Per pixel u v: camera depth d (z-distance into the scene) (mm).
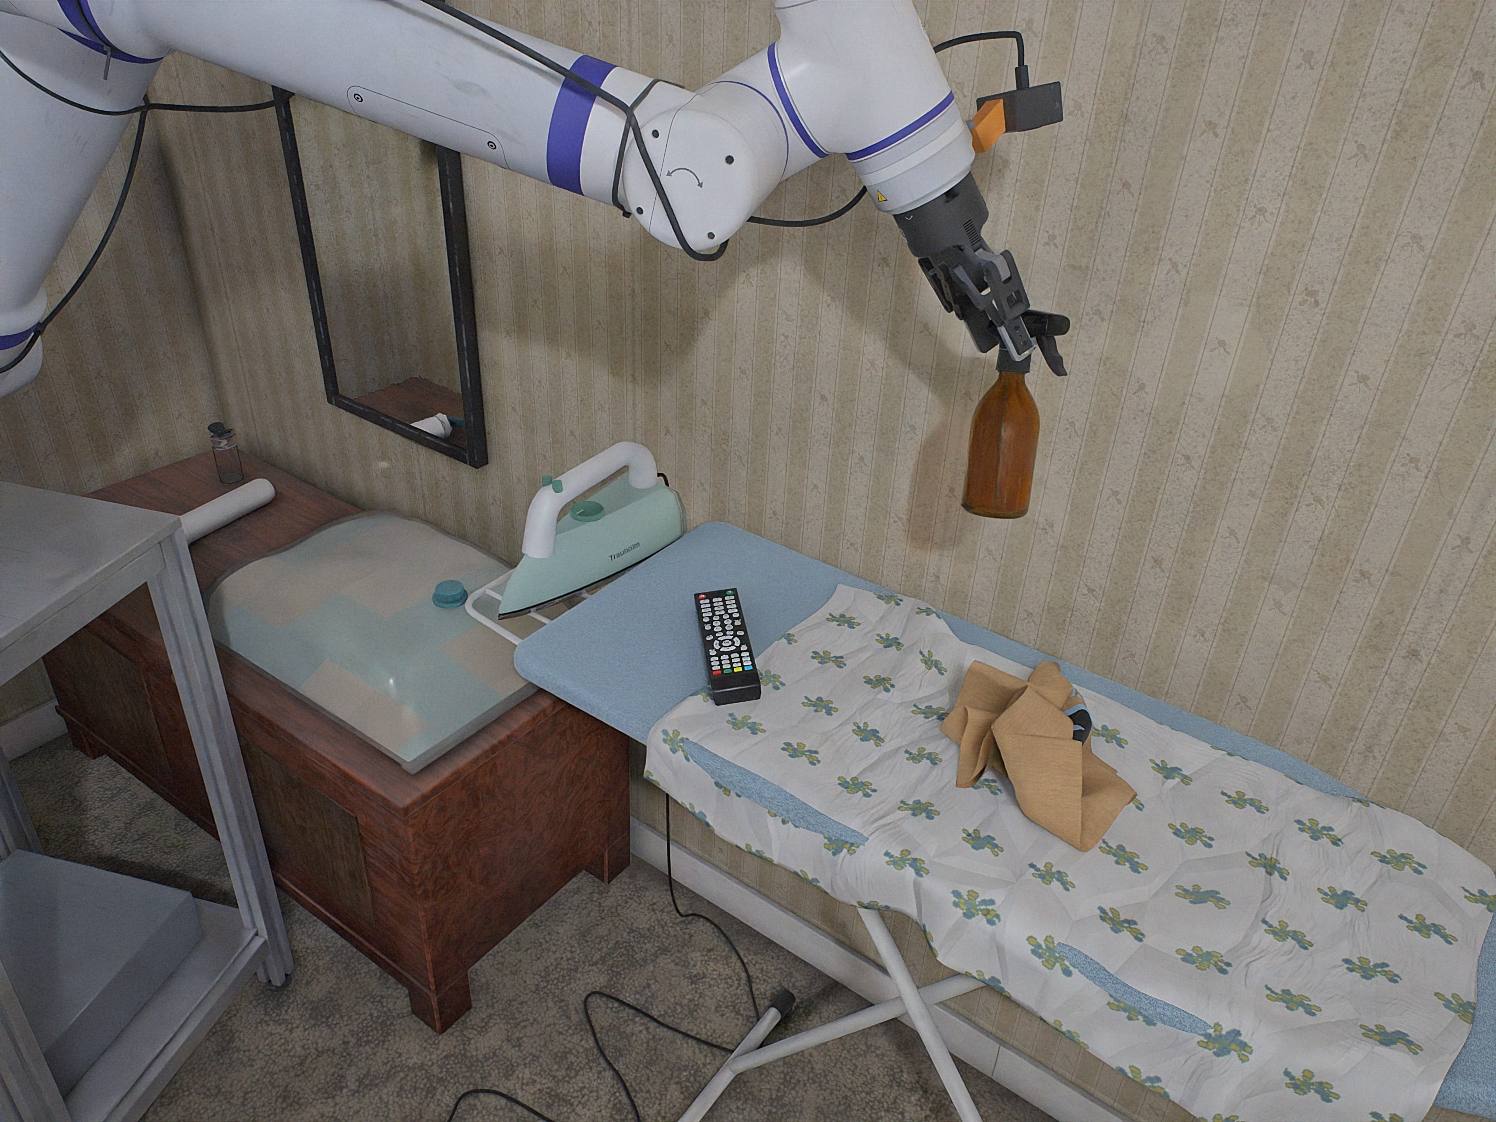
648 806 2077
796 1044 1615
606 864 2060
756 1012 1868
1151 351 1176
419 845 1600
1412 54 950
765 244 1406
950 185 951
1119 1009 913
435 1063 1774
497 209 1662
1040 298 1223
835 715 1160
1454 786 1181
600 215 1548
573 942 1976
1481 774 1160
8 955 1616
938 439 1374
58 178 1131
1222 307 1117
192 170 2090
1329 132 1006
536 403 1792
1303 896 988
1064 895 976
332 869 1781
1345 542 1142
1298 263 1062
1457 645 1121
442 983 1767
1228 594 1237
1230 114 1045
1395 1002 903
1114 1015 919
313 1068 1759
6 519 1394
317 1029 1814
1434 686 1150
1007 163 1184
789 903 1944
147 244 2158
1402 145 979
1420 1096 840
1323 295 1061
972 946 969
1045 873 996
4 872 1739
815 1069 1795
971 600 1445
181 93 2009
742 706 1167
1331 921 967
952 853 1009
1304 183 1033
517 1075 1763
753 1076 1780
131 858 2092
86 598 1304
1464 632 1112
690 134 803
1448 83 944
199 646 1514
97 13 857
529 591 1311
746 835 1104
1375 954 941
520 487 1907
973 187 970
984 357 1292
